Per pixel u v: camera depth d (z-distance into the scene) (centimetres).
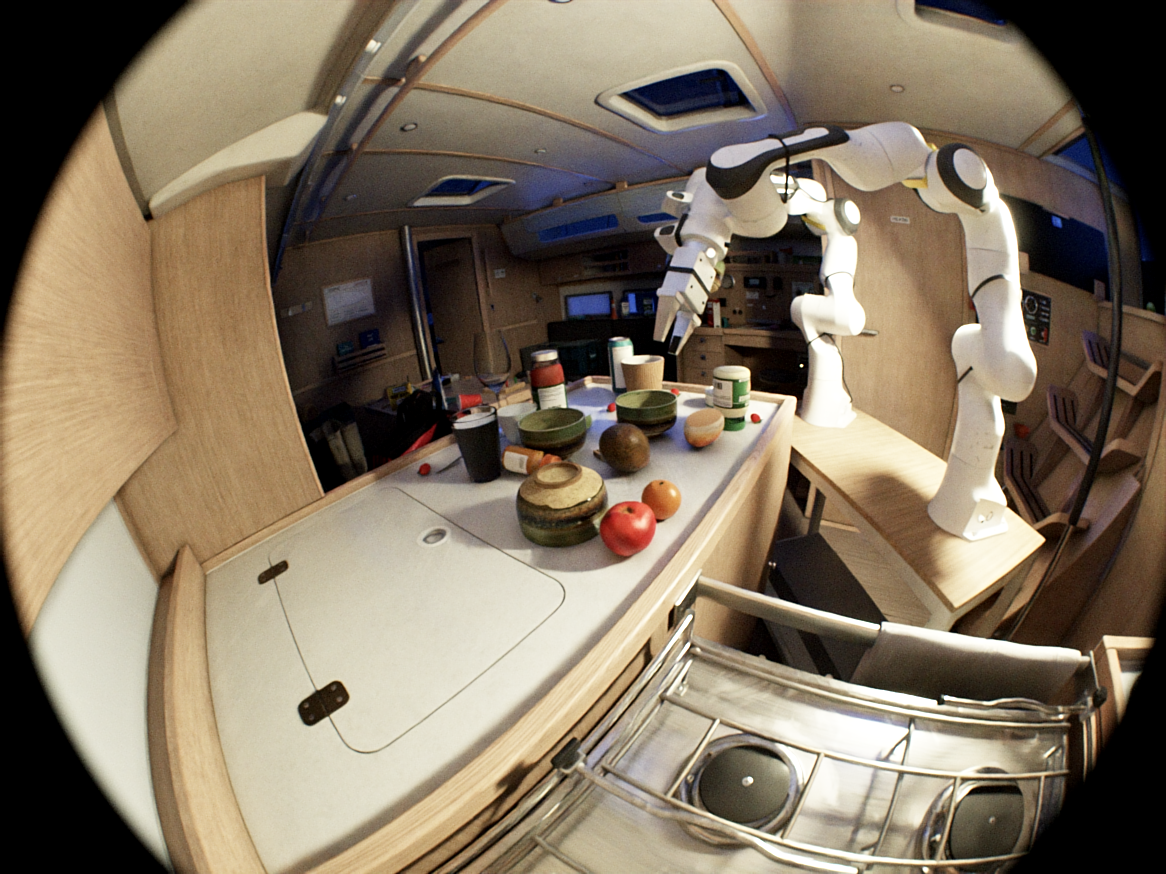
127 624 15.2
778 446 70.1
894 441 85.7
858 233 114.4
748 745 21.1
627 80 86.9
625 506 42.2
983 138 48.8
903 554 49.0
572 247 315.1
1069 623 35.8
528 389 186.9
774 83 76.5
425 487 63.5
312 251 195.9
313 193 119.4
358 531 51.3
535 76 79.9
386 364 267.9
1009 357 30.1
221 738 15.1
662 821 17.9
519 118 110.7
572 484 45.8
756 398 86.1
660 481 47.4
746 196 45.5
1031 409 80.9
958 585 37.3
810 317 94.8
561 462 50.4
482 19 41.0
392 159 118.9
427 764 19.7
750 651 114.9
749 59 65.3
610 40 62.1
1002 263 28.2
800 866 9.1
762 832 14.5
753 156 40.5
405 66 57.0
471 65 66.4
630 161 180.1
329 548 47.1
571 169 188.0
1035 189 41.3
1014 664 14.3
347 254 218.8
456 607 36.6
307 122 32.1
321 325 217.7
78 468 6.2
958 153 22.6
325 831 11.6
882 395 134.5
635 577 39.0
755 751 20.4
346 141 87.3
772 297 254.5
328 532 51.3
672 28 54.7
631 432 56.5
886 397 133.5
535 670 28.9
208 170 23.4
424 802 15.3
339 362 235.7
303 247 189.3
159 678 15.0
